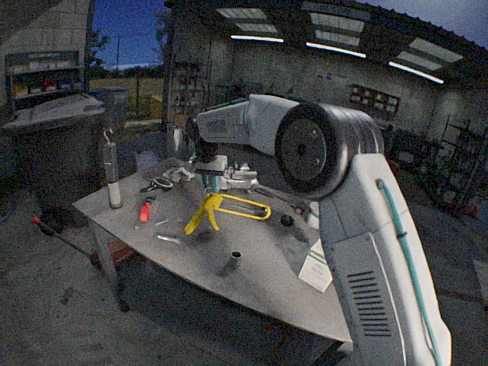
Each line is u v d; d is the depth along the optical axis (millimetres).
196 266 649
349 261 214
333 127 202
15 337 704
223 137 464
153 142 4188
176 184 1092
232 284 608
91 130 1507
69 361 760
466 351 897
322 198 242
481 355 807
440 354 137
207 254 703
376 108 5523
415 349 141
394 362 154
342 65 5464
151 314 1026
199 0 3423
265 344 973
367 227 195
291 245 800
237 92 5757
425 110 4900
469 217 3138
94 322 1042
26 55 1562
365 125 228
